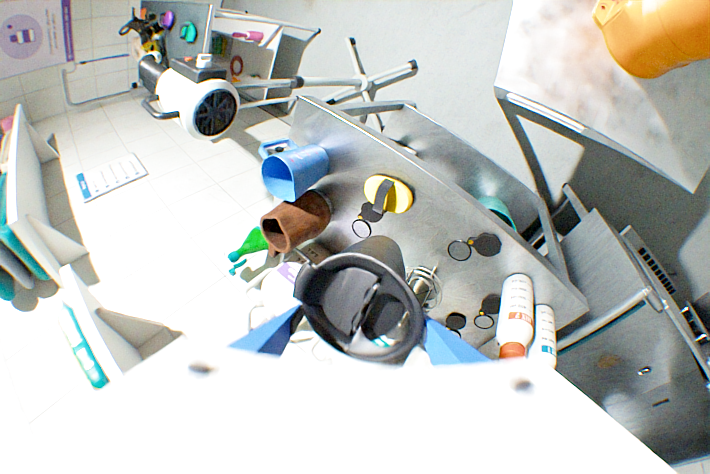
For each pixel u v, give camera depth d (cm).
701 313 49.9
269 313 59.8
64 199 62.0
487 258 49.7
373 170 56.0
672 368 46.8
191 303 63.2
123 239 65.6
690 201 51.3
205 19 66.6
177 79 44.4
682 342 42.7
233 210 93.1
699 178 16.3
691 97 13.2
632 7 11.1
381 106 88.9
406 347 13.6
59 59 69.6
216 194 95.4
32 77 61.2
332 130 56.7
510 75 31.8
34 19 43.1
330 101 142.3
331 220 70.5
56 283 44.9
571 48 23.5
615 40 17.3
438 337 11.4
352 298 16.2
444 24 91.4
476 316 57.4
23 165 39.4
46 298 40.6
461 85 103.5
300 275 15.7
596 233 52.5
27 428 18.9
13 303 33.1
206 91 43.6
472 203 47.4
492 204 91.5
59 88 80.5
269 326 11.9
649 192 66.2
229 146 121.1
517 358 32.3
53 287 43.7
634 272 32.2
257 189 106.0
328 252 76.2
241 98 169.9
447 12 87.2
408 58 110.3
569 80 26.3
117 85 116.3
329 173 63.2
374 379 5.1
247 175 110.0
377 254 17.0
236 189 101.5
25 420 19.6
